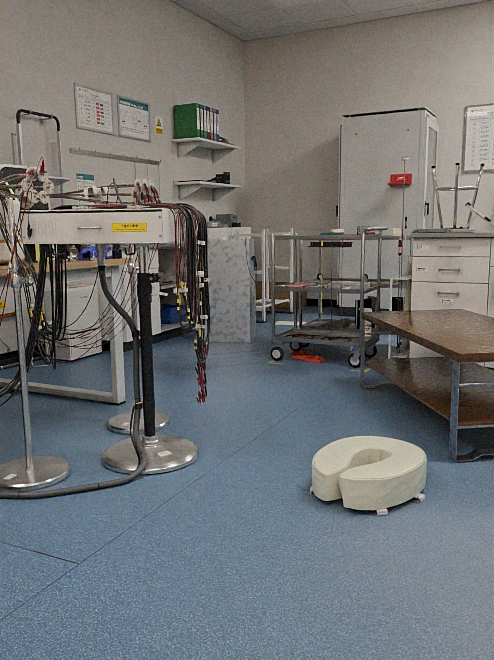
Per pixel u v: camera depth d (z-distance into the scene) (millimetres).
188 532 1962
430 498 2184
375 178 6126
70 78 4789
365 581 1686
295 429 2926
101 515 2087
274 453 2624
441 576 1708
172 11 5933
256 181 7412
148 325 2498
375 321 3368
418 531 1953
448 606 1577
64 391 3508
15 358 4359
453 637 1462
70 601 1617
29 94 4441
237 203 7335
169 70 5944
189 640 1458
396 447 2316
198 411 3229
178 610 1570
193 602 1602
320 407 3272
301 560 1792
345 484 2058
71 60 4789
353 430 2903
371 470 2103
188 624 1516
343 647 1429
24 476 2352
